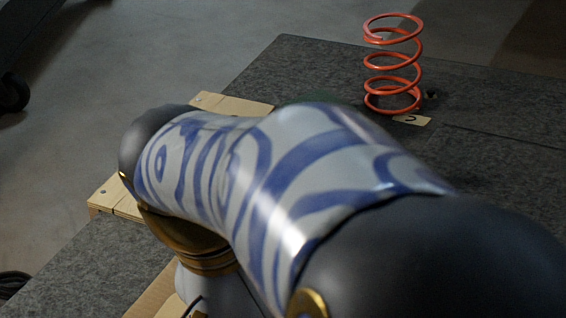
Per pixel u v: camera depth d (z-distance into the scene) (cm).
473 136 121.3
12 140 290.5
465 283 25.9
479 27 306.1
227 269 65.5
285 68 144.4
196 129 49.7
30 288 110.0
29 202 261.2
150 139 56.3
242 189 36.9
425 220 27.9
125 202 119.9
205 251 63.2
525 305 25.5
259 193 35.5
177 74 310.0
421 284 26.1
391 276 26.8
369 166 32.9
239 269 66.6
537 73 277.8
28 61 334.2
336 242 29.3
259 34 325.1
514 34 298.9
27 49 342.5
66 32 349.6
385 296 26.5
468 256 26.3
